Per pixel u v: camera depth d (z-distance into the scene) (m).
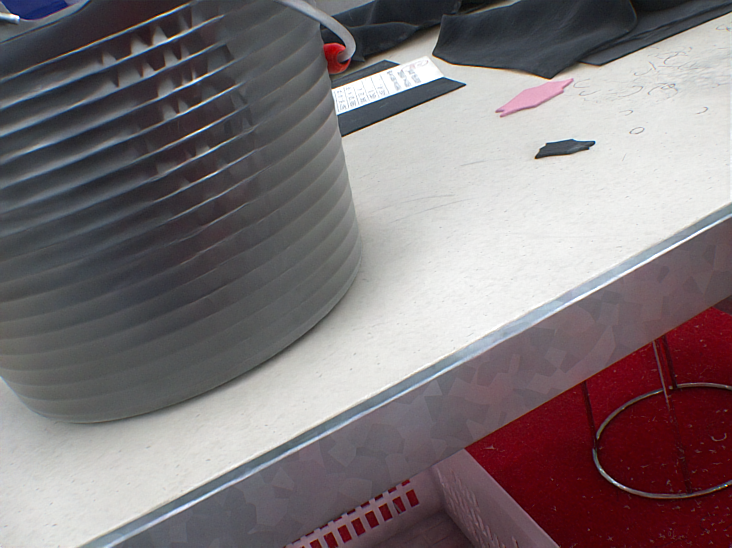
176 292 0.477
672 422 1.331
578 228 0.552
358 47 1.264
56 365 0.498
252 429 0.468
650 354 1.764
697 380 1.637
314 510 0.452
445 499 1.513
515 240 0.568
